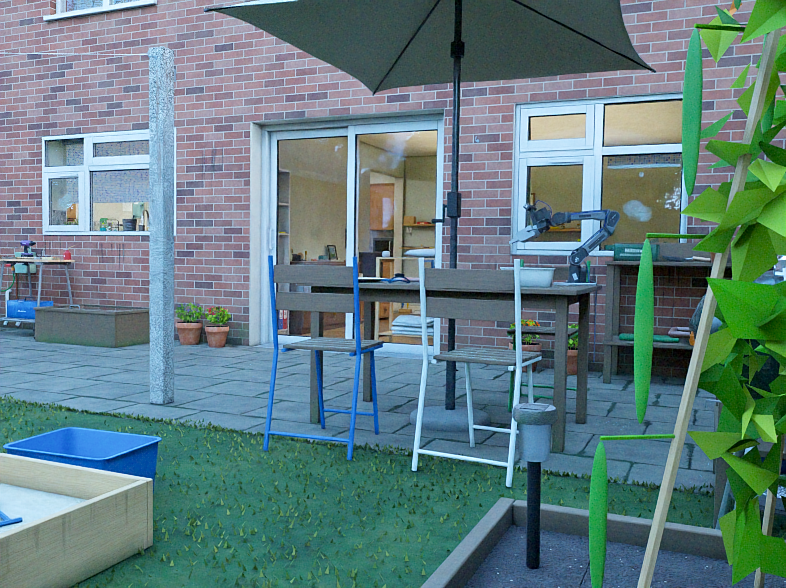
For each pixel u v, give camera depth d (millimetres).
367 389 4352
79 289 7769
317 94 6532
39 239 7971
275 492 2652
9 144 8091
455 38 3723
